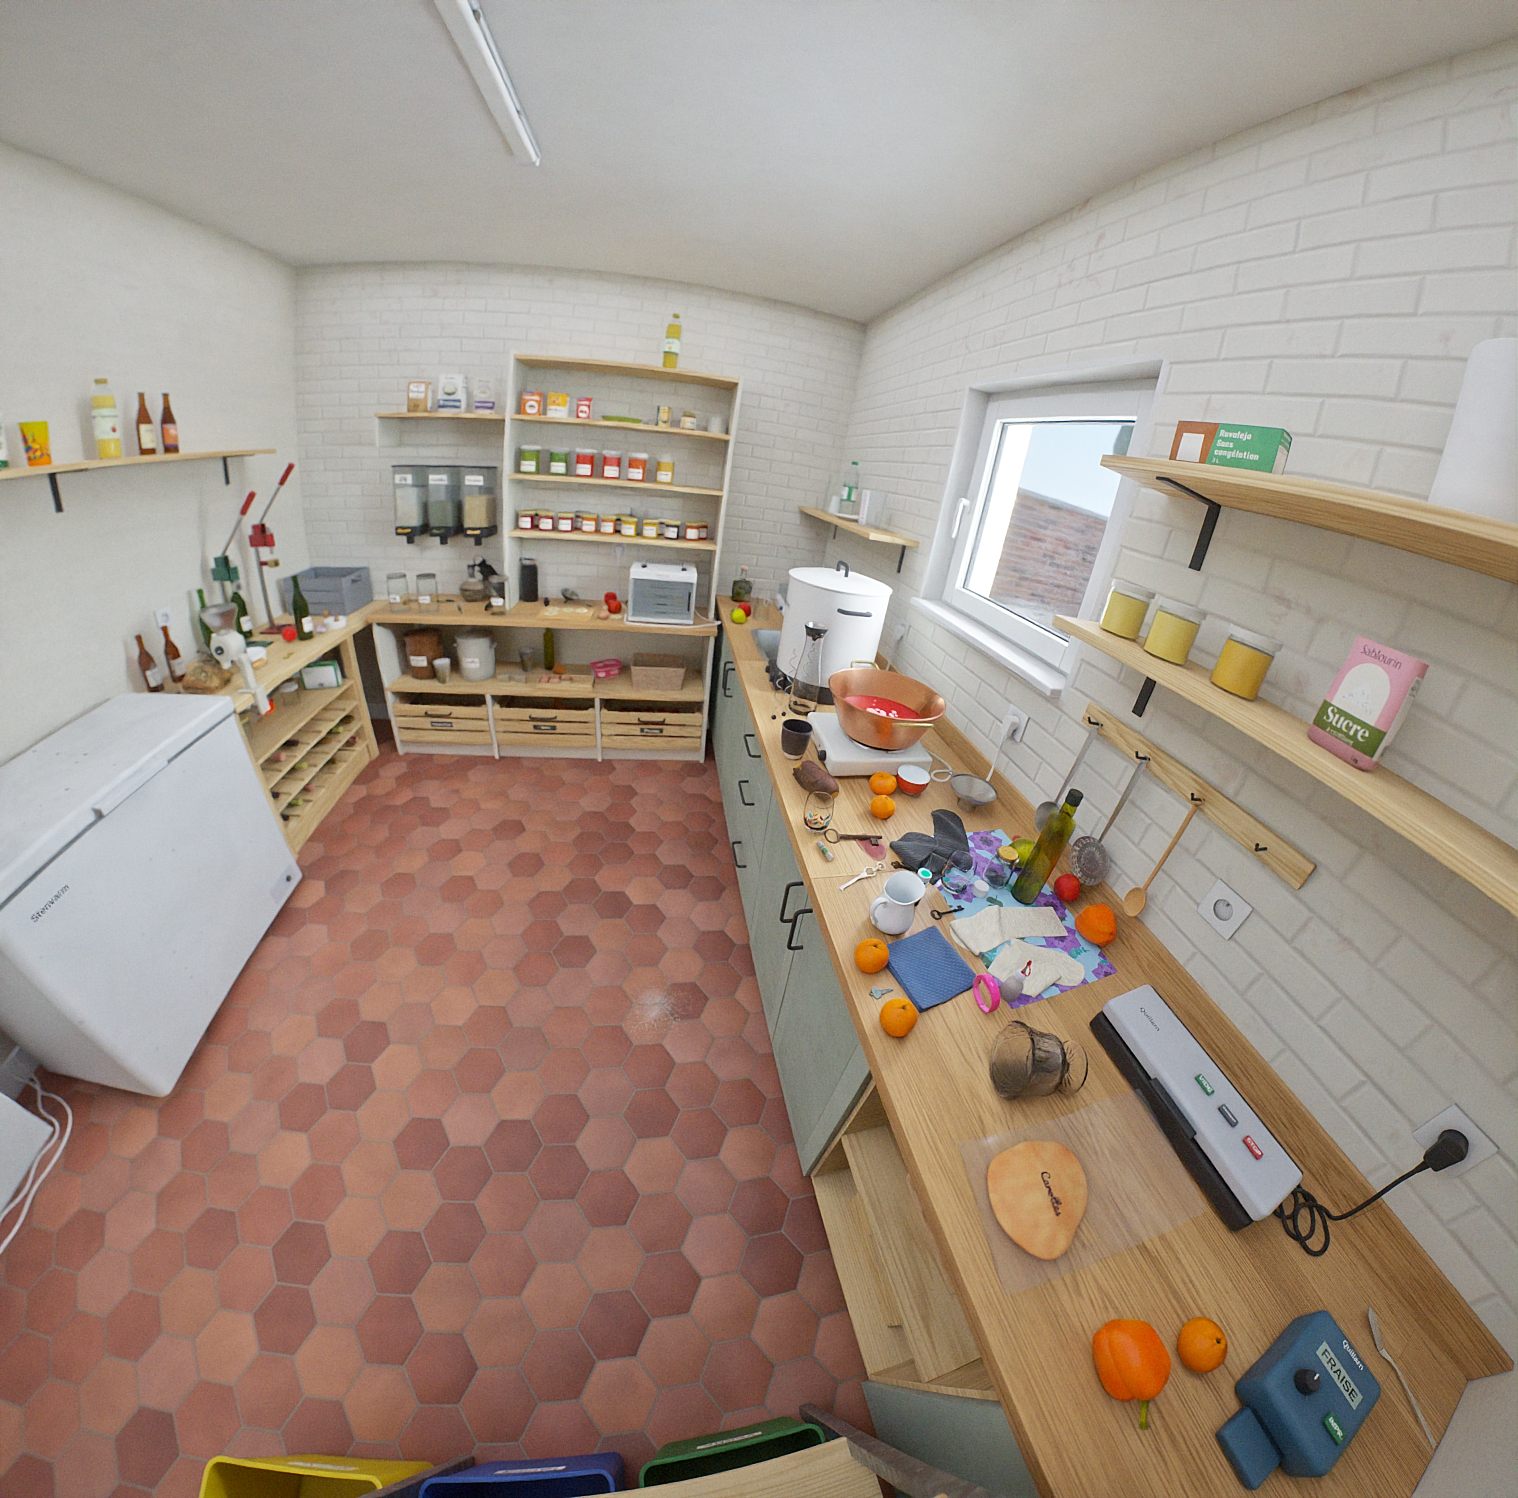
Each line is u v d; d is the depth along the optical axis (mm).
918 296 1764
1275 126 433
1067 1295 344
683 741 2730
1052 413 1199
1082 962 828
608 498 2401
